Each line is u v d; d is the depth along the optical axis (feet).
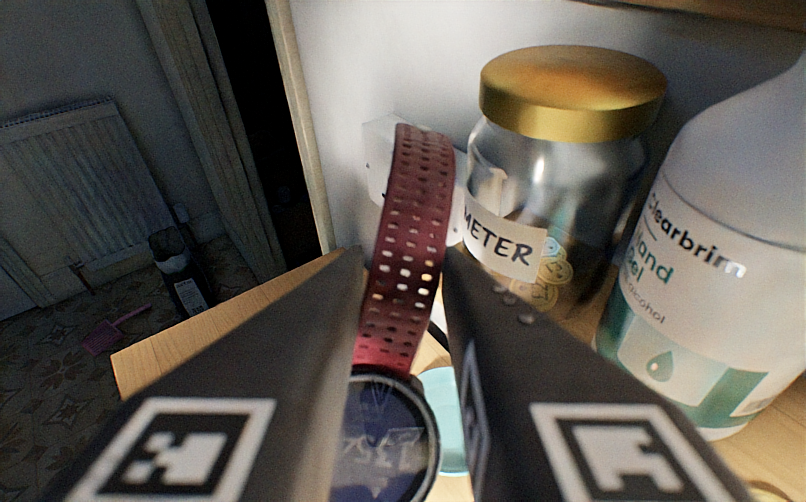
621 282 0.601
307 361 0.239
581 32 0.769
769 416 0.654
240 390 0.211
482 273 0.375
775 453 0.614
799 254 0.392
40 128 4.599
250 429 0.186
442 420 1.428
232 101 4.362
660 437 0.184
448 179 0.467
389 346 0.451
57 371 5.068
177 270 5.048
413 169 0.462
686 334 0.509
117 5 4.687
